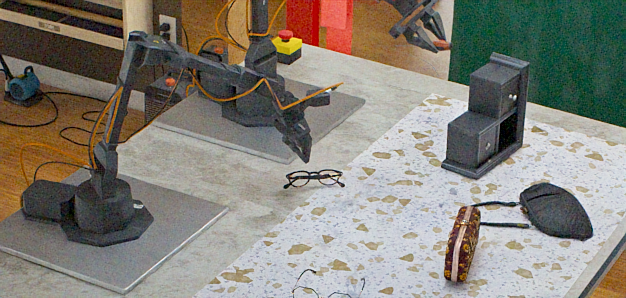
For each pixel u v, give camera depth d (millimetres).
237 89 3677
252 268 3119
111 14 5286
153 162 3497
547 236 3297
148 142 3582
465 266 3075
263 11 3583
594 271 3184
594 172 3569
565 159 3618
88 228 3168
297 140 3260
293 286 3068
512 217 3361
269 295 3035
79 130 5276
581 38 4287
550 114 3832
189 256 3148
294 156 3535
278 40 4013
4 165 5029
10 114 5360
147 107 5118
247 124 3642
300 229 3266
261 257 3158
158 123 3648
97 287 3028
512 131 3635
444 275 3099
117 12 5269
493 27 4407
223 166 3497
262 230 3255
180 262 3126
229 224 3270
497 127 3538
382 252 3201
